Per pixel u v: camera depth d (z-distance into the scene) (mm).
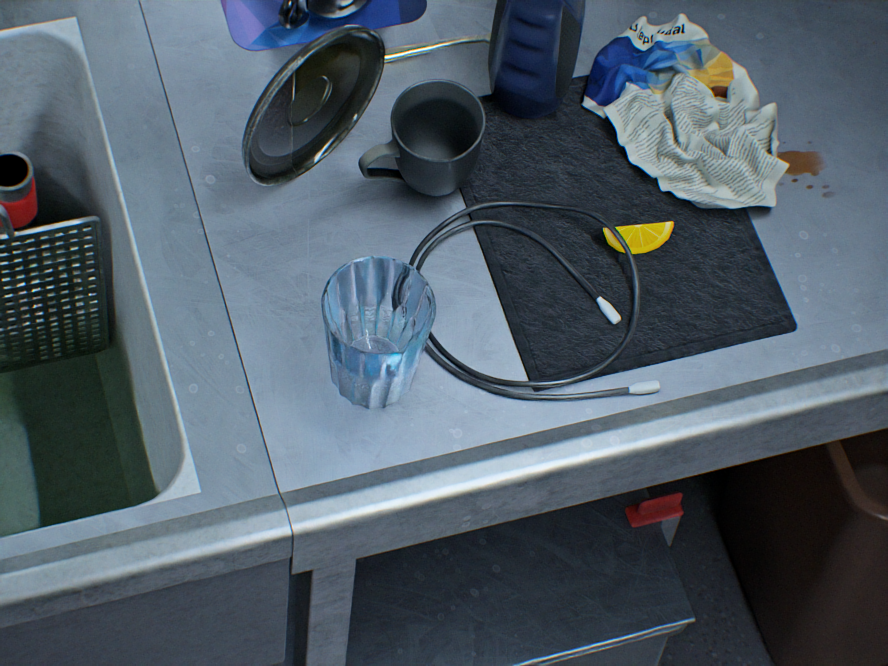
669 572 2224
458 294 1708
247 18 1841
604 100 1804
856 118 1837
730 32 1878
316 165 1765
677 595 2210
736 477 2530
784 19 1891
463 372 1670
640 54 1845
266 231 1726
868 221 1779
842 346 1711
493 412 1652
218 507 1590
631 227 1725
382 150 1697
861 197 1792
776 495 2405
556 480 1630
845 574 2286
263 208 1738
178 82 1800
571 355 1681
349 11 1814
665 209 1764
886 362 1694
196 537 1563
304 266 1711
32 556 1553
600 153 1790
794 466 2327
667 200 1769
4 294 1863
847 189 1796
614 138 1800
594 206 1760
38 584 1533
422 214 1747
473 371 1665
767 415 1659
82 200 1982
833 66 1867
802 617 2416
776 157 1797
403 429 1638
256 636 1692
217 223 1726
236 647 1697
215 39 1828
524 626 2178
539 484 1626
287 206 1741
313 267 1711
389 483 1600
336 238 1728
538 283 1715
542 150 1787
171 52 1817
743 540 2556
